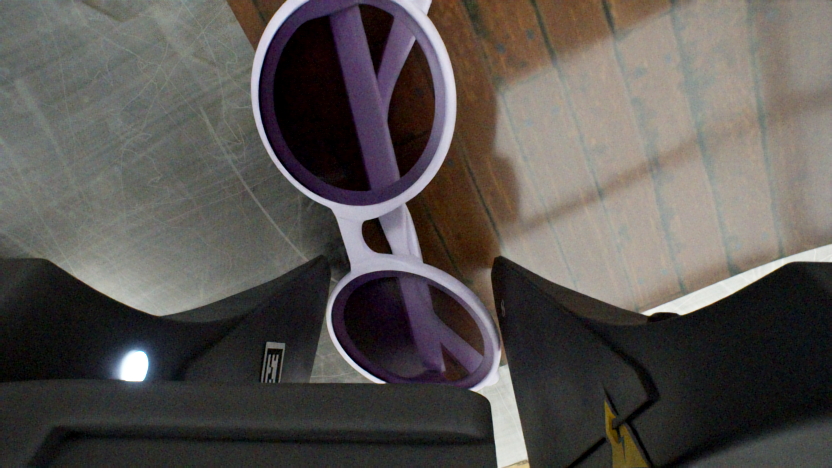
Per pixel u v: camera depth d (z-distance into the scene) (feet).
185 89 0.446
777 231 0.509
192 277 0.529
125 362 0.166
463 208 0.494
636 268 0.525
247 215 0.499
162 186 0.485
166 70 0.438
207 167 0.477
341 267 0.526
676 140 0.466
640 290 0.537
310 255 0.519
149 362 0.181
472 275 0.527
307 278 0.406
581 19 0.421
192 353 0.216
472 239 0.509
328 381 0.592
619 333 0.223
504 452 0.646
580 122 0.459
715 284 0.540
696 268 0.526
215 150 0.470
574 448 0.279
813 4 0.421
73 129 0.460
